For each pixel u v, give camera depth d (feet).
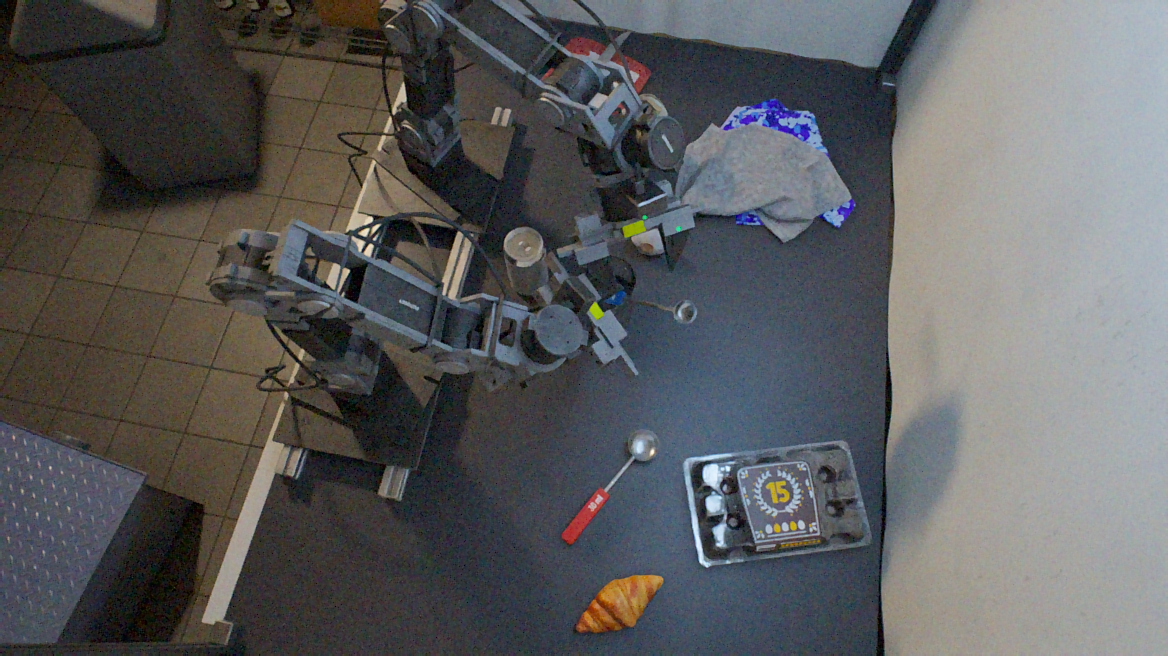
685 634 3.306
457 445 3.662
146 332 7.044
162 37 5.971
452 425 3.704
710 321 3.950
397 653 3.265
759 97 4.587
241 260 2.420
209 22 7.045
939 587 2.825
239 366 6.906
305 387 3.211
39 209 7.621
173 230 7.519
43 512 5.340
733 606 3.357
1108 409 2.016
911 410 3.461
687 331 3.925
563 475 3.603
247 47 8.558
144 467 6.500
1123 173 2.132
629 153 2.797
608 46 4.699
